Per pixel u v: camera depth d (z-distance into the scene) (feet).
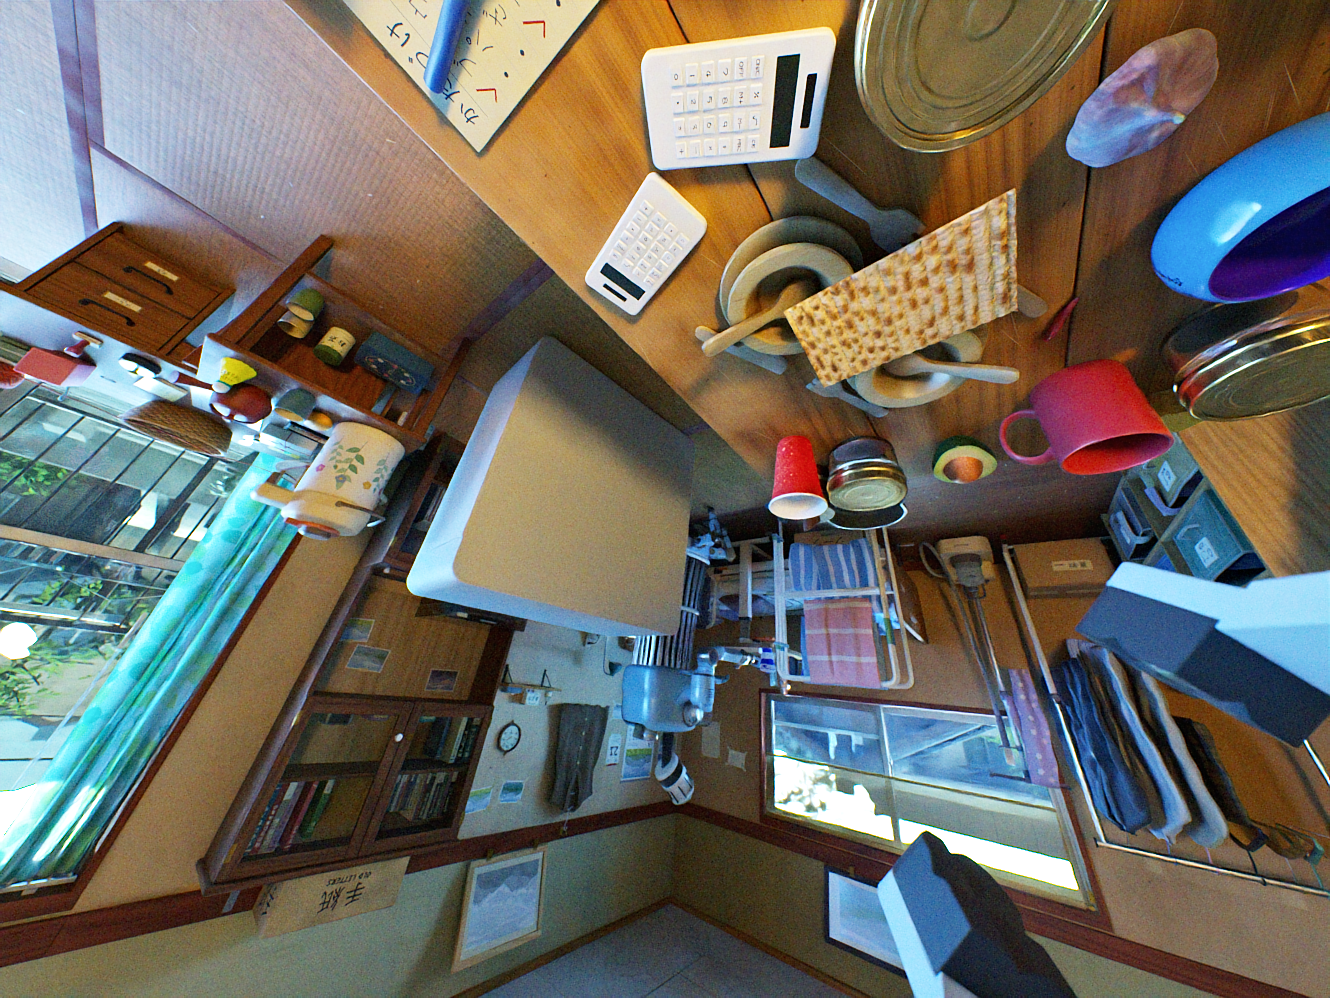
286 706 4.999
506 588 3.238
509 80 0.854
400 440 3.896
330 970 4.972
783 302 1.174
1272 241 0.943
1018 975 0.184
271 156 3.111
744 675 10.832
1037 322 1.242
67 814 3.867
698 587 7.739
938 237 0.956
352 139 2.952
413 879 5.810
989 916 0.206
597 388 4.689
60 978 3.658
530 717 7.774
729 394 1.680
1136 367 1.350
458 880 6.240
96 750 4.105
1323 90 0.755
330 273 4.014
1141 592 0.200
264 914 4.255
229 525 5.229
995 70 0.602
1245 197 0.789
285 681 5.240
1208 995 5.146
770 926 8.116
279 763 4.412
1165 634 0.182
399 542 5.552
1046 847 6.501
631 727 9.730
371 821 4.904
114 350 3.673
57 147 3.217
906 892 0.221
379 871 4.873
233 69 2.662
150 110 2.920
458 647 6.917
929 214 1.009
